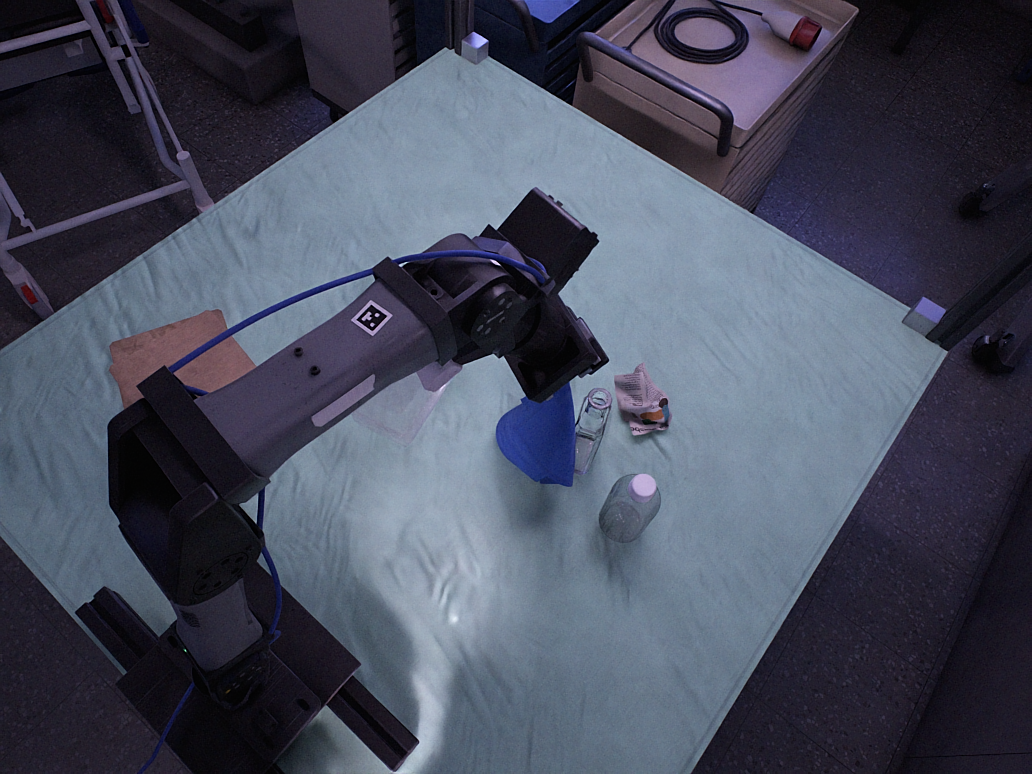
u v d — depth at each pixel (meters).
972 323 1.033
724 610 0.882
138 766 1.487
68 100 2.438
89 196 2.235
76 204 2.216
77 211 2.202
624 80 1.491
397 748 0.759
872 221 2.366
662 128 1.512
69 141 2.345
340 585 0.872
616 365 1.049
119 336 1.027
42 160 2.297
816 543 0.931
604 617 0.870
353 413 0.987
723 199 1.226
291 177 1.196
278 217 1.152
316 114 2.471
